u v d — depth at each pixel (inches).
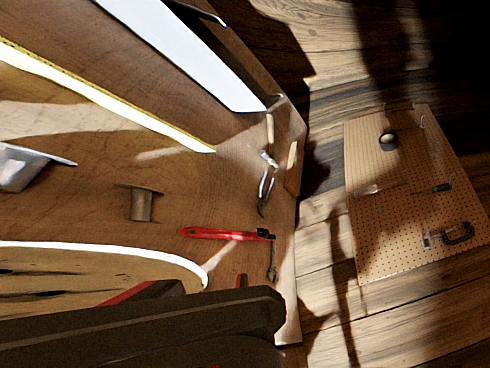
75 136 11.52
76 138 11.50
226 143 17.57
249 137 20.59
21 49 11.39
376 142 36.58
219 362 2.84
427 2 40.82
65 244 9.36
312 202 31.12
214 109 17.90
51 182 10.47
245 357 3.08
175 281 4.94
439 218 30.34
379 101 45.09
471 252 29.52
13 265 9.24
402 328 24.68
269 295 5.29
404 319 25.16
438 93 48.13
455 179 33.70
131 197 11.46
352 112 42.84
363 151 35.37
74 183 10.78
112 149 12.05
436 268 28.15
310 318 23.72
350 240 28.73
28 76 11.71
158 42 16.14
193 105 16.50
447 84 50.92
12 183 9.81
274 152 25.21
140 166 12.42
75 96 12.27
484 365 23.50
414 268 27.91
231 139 18.23
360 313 24.83
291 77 43.82
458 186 33.12
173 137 14.14
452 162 35.34
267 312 4.85
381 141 34.12
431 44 49.35
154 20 15.56
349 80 50.67
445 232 28.38
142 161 12.59
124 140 12.54
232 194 16.58
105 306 3.64
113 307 3.64
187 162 14.26
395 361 22.97
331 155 35.94
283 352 17.67
